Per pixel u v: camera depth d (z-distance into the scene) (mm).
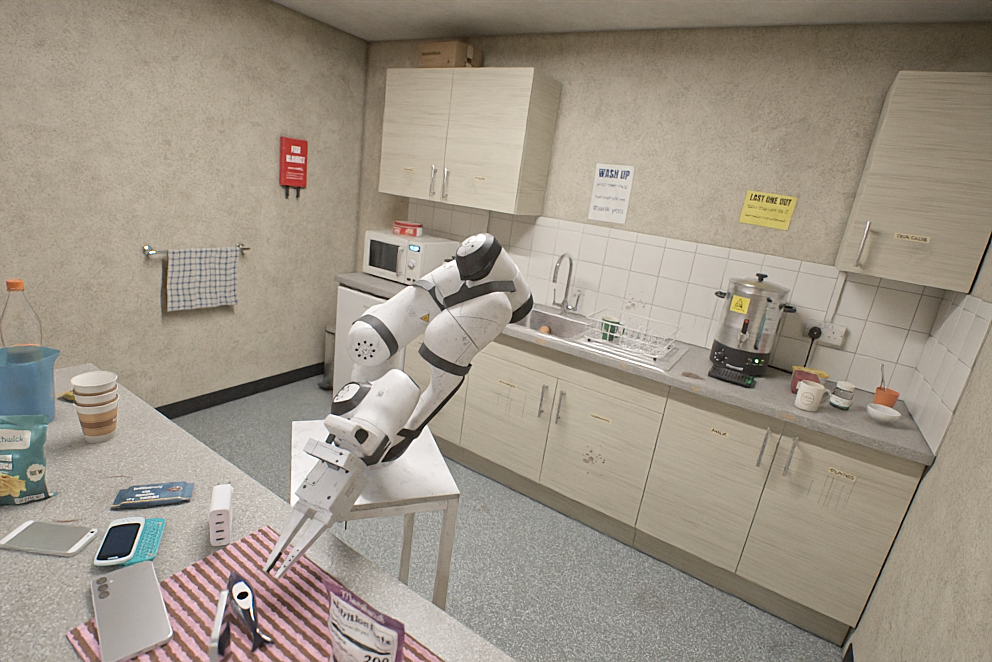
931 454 1570
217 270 2781
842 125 2035
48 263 2184
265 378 3325
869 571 1742
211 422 2873
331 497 772
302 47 2944
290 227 3199
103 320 2429
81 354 2384
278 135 2964
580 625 1846
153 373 2700
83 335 2371
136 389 2645
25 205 2066
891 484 1667
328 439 807
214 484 972
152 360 2678
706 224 2385
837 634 1890
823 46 2024
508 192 2580
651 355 2155
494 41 2830
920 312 1990
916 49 1868
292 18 2844
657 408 2073
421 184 2881
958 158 1627
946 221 1671
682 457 2048
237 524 876
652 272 2556
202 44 2484
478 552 2150
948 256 1683
